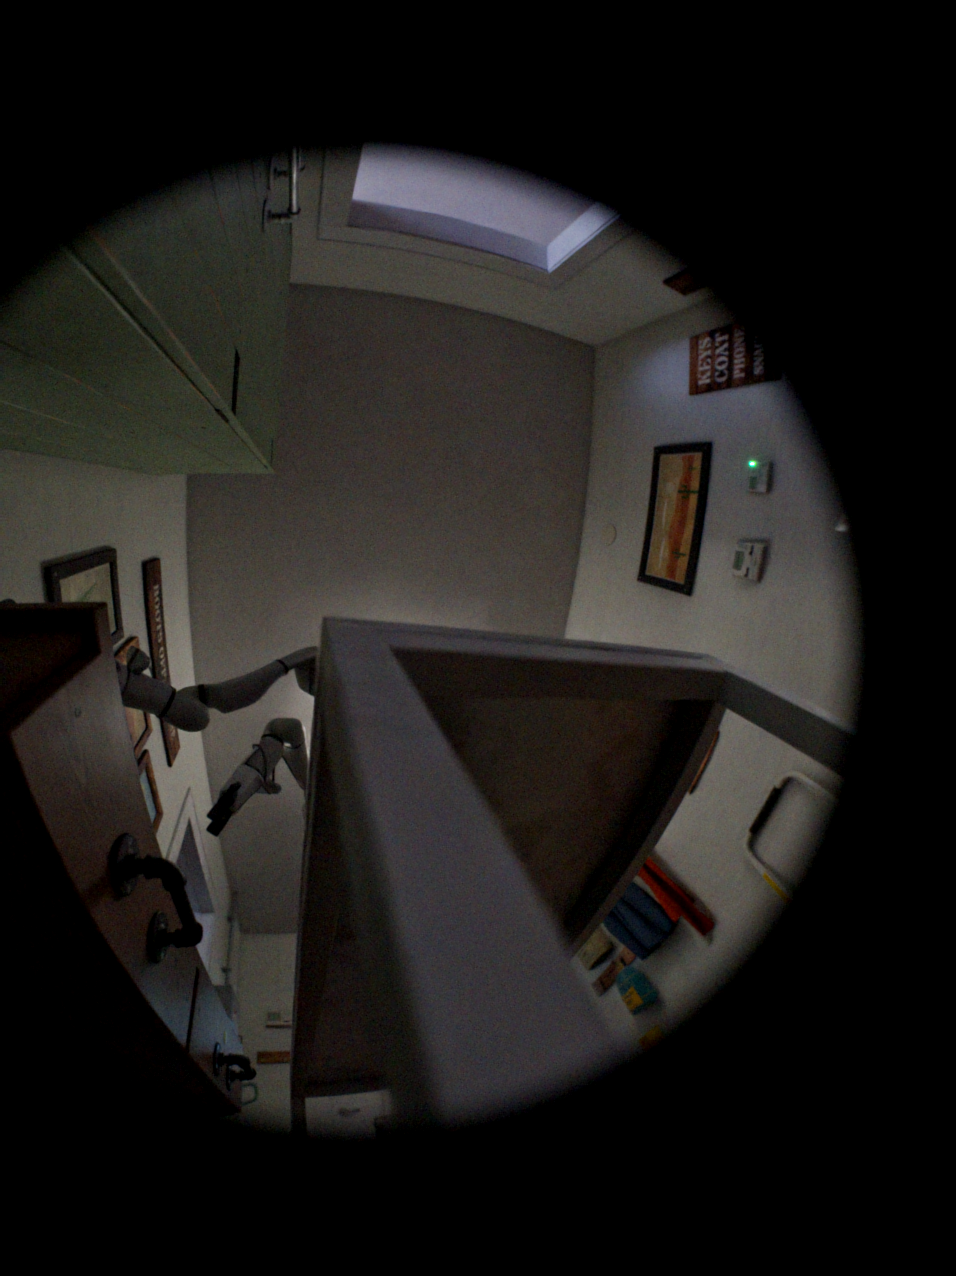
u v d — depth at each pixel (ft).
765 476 3.276
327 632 0.724
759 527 3.543
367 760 0.359
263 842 8.806
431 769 0.355
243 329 1.645
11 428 1.385
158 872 1.047
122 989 0.938
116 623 3.733
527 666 0.763
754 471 3.408
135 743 4.201
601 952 5.293
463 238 3.778
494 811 1.026
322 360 5.698
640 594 5.831
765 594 3.542
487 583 7.417
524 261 3.954
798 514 2.991
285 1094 5.756
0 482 1.833
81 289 0.495
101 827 0.951
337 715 0.481
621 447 5.912
